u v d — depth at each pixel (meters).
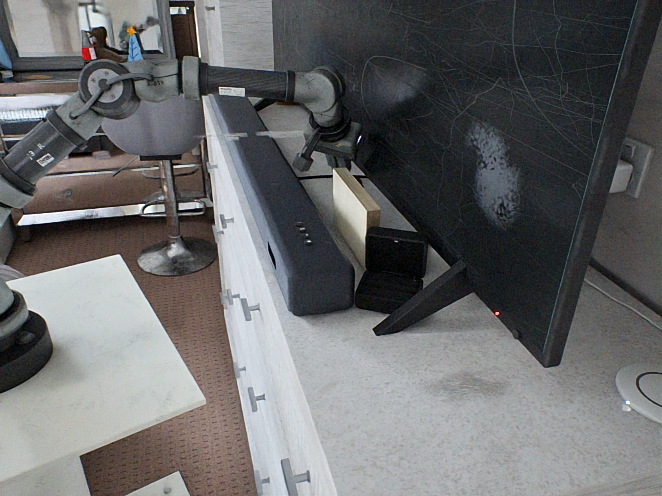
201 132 2.358
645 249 0.786
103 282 1.093
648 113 0.754
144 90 0.777
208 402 1.903
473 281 0.673
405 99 0.801
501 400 0.602
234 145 1.153
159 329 0.962
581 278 0.508
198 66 0.790
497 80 0.572
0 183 0.750
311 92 0.828
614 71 0.423
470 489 0.504
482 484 0.508
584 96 0.456
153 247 2.820
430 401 0.599
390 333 0.701
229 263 1.740
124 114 0.805
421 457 0.534
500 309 0.621
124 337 0.942
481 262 0.648
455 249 0.707
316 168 1.221
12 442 0.745
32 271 2.646
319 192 1.102
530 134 0.530
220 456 1.705
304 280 0.693
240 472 1.655
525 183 0.547
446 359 0.660
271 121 1.541
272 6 1.656
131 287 1.078
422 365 0.650
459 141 0.663
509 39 0.545
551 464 0.529
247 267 1.182
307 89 0.825
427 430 0.563
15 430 0.763
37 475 0.930
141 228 3.056
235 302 1.687
